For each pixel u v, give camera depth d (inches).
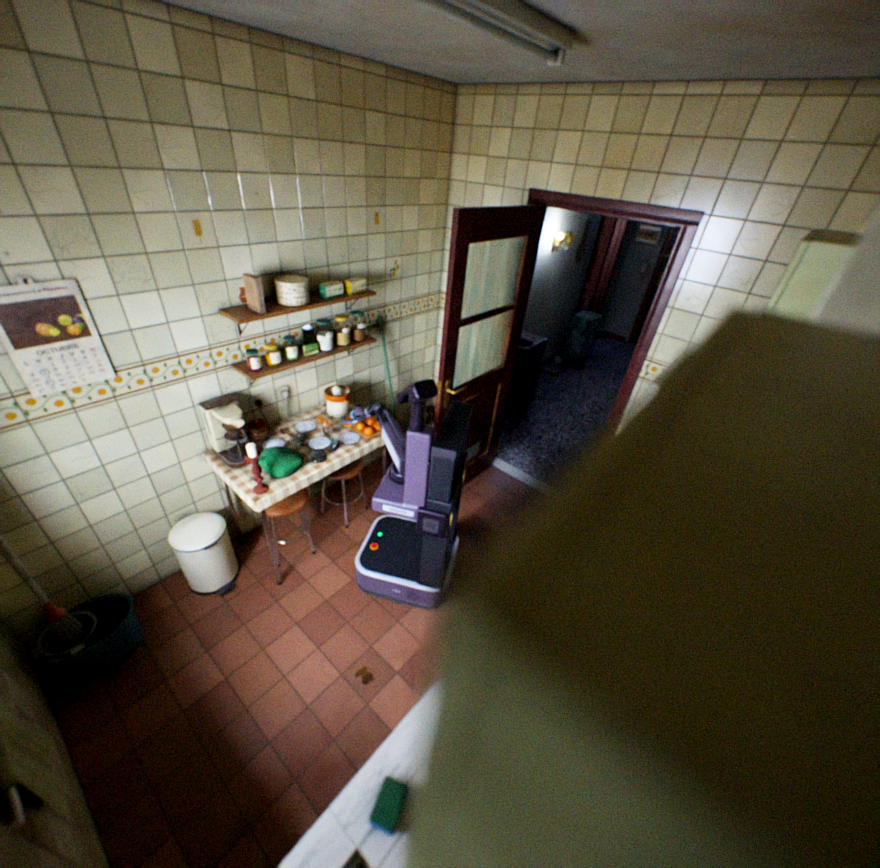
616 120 81.15
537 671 3.95
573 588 4.75
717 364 10.89
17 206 54.39
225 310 78.97
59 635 73.05
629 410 8.66
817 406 9.27
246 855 60.61
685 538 5.56
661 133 77.39
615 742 3.53
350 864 37.73
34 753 46.66
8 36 48.20
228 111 67.16
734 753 3.51
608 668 4.03
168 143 63.22
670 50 55.80
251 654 84.10
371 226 97.62
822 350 12.53
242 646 85.26
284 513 92.67
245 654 84.00
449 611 4.77
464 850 7.70
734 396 9.35
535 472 141.01
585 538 5.41
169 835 61.68
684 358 11.39
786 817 3.19
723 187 74.67
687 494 6.33
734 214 75.14
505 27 46.22
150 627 86.96
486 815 6.22
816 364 11.49
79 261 61.33
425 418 141.18
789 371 10.89
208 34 61.29
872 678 4.16
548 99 87.40
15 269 56.73
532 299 175.28
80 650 72.01
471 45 63.10
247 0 52.17
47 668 78.95
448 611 4.79
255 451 75.84
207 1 54.16
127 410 74.98
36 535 72.57
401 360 127.04
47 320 61.14
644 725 3.64
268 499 80.51
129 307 68.46
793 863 2.97
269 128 72.65
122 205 62.28
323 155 81.85
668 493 6.31
